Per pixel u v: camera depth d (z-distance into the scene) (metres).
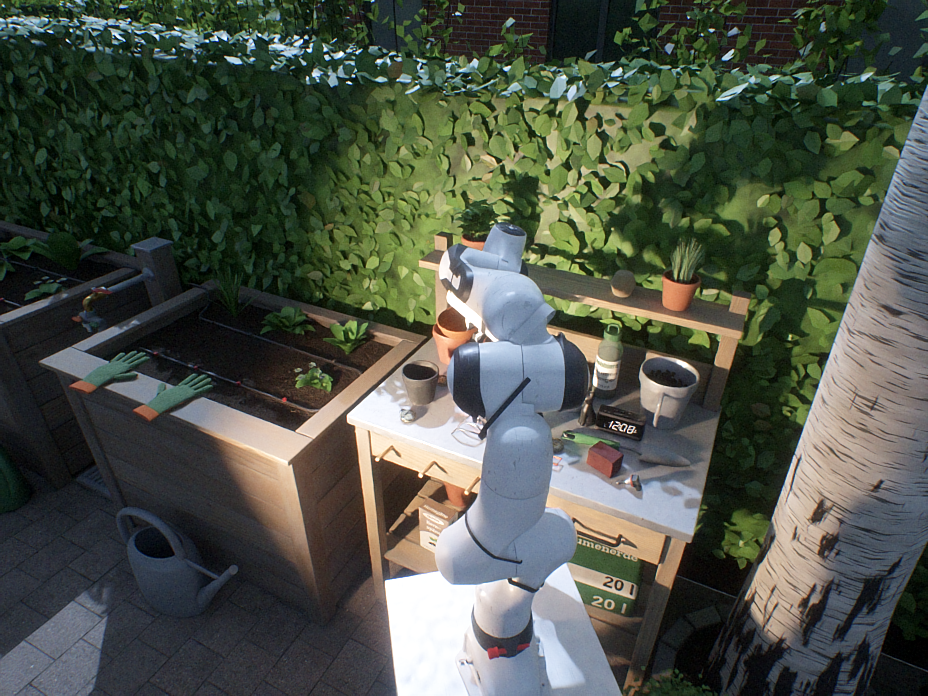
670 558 1.424
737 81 1.461
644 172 1.642
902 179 0.950
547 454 0.856
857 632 1.340
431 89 1.826
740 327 1.497
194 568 1.992
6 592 2.146
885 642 2.016
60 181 2.877
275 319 2.281
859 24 2.147
